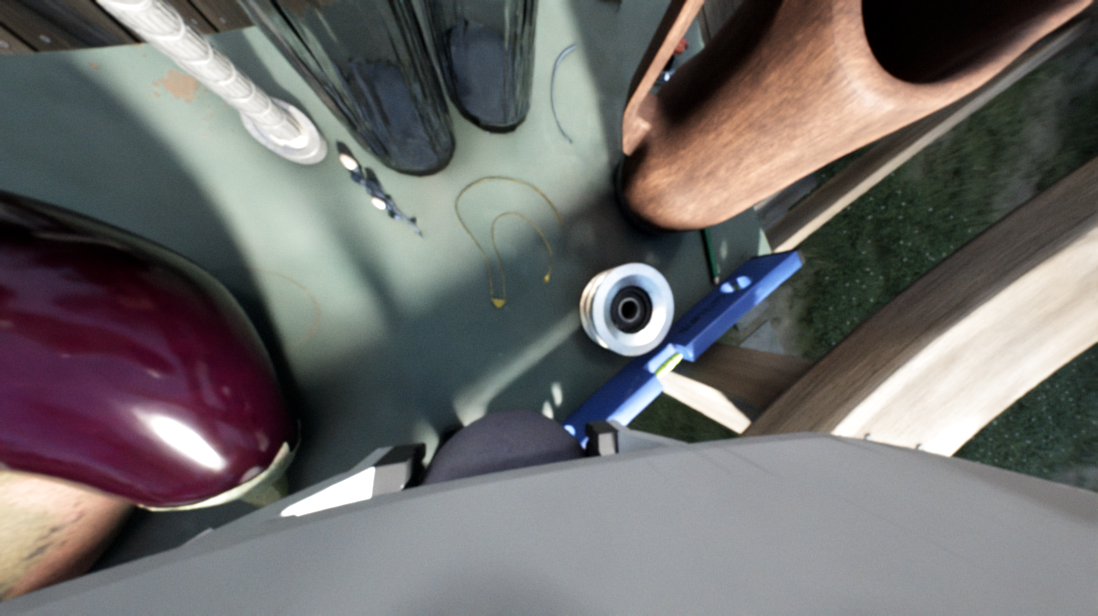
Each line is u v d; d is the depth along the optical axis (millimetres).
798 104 125
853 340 196
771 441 62
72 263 122
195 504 166
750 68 132
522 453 78
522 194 240
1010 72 550
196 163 182
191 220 183
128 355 127
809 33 114
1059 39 562
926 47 151
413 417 232
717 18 1105
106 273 126
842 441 64
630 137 196
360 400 218
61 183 172
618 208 272
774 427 172
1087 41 583
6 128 168
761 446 59
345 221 203
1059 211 213
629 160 220
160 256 140
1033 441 3196
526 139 236
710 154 162
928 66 149
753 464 51
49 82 170
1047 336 199
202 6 703
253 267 192
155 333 131
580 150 253
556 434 92
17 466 129
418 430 234
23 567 166
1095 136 2840
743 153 151
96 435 130
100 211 176
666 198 201
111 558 194
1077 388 3321
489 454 76
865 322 204
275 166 190
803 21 115
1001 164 2562
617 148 264
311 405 209
